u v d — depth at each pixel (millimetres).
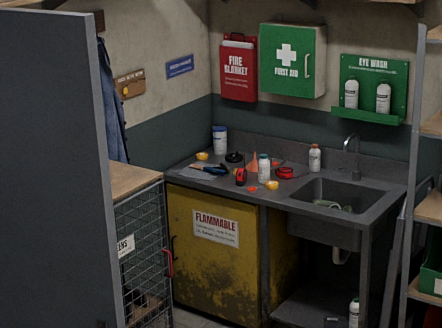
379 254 3941
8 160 2271
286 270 4113
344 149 3584
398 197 3561
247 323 4000
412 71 3484
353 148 3815
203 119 4230
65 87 2038
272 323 4140
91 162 2089
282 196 3624
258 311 3936
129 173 3040
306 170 3926
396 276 3394
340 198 3815
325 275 4205
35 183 2244
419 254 3634
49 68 2043
